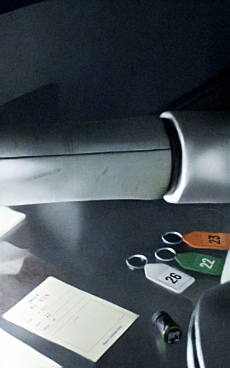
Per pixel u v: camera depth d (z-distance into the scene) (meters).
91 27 1.364
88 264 0.961
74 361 0.798
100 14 1.373
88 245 1.000
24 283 0.919
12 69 1.217
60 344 0.820
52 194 0.551
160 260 0.975
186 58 1.731
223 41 1.873
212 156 0.561
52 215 1.065
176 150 0.564
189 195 0.575
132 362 0.800
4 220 1.036
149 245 1.006
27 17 1.201
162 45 1.613
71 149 0.543
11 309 0.871
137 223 1.054
